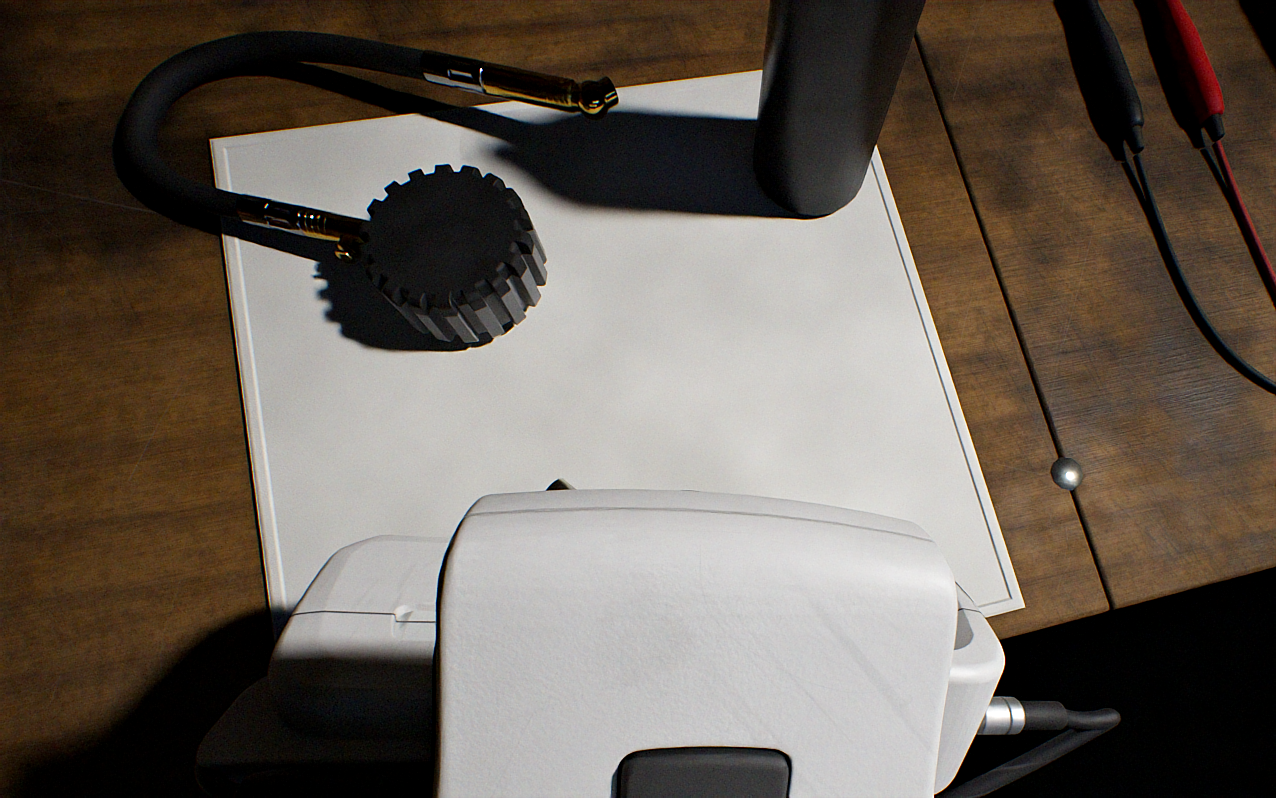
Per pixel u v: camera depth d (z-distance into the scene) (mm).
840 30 214
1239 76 350
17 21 288
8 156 276
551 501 73
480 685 67
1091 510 293
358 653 141
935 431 290
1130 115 322
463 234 252
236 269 273
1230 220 331
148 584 249
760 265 298
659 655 69
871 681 75
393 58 276
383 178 288
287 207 263
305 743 134
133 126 271
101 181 278
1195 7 356
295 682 132
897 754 79
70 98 283
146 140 273
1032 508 290
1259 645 1254
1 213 271
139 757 238
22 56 285
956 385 298
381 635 148
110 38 291
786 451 282
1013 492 291
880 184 312
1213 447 305
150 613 247
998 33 339
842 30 213
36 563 247
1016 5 344
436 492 264
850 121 250
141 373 264
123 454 257
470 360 276
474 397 273
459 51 306
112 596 247
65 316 265
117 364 264
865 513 83
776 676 72
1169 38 340
